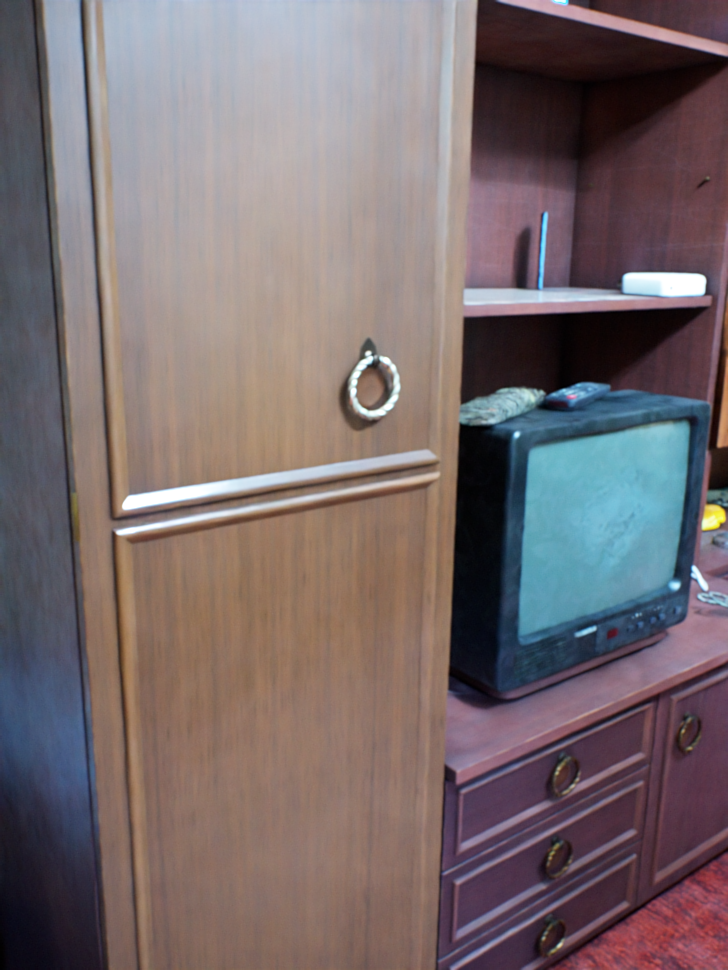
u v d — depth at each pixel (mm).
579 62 1671
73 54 700
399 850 1130
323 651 984
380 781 1083
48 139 709
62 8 688
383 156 893
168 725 884
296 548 932
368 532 987
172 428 819
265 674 943
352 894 1096
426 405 998
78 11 695
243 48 782
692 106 1702
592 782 1353
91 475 782
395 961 1172
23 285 806
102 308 752
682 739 1497
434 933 1209
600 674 1399
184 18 746
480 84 1727
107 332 757
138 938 913
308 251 865
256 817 978
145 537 823
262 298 846
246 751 950
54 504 825
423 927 1192
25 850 1118
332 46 833
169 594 854
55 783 960
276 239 841
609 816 1413
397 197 914
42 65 697
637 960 1487
